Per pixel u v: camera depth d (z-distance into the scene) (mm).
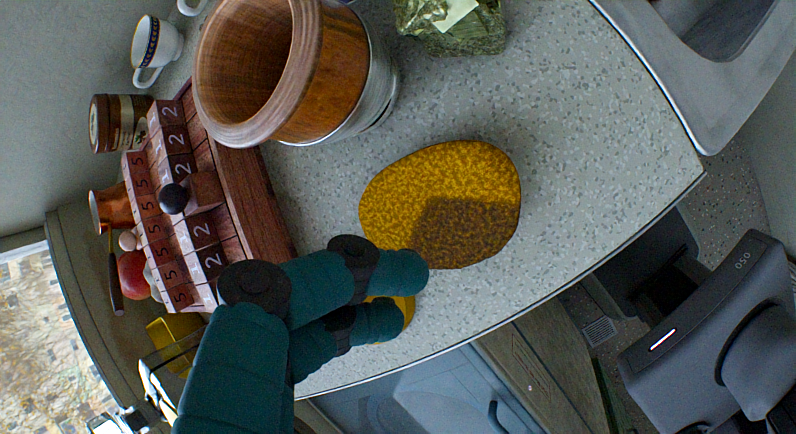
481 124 161
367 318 66
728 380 137
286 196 225
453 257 162
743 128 506
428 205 157
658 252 583
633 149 128
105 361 262
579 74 133
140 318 356
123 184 315
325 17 95
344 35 104
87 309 282
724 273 195
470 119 163
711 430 158
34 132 189
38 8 100
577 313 926
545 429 258
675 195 120
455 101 164
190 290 244
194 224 185
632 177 131
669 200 123
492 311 179
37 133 195
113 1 183
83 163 312
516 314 173
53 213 294
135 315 351
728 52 91
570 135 143
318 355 56
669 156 119
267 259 201
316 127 123
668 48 106
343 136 148
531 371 327
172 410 66
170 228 237
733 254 195
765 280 132
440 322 195
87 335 259
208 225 197
